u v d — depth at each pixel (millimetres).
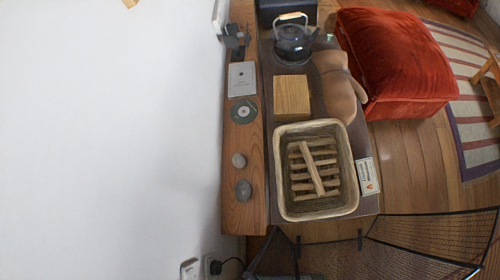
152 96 347
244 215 658
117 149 252
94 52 200
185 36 487
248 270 232
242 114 784
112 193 232
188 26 504
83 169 187
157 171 349
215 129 697
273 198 614
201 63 601
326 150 582
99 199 206
